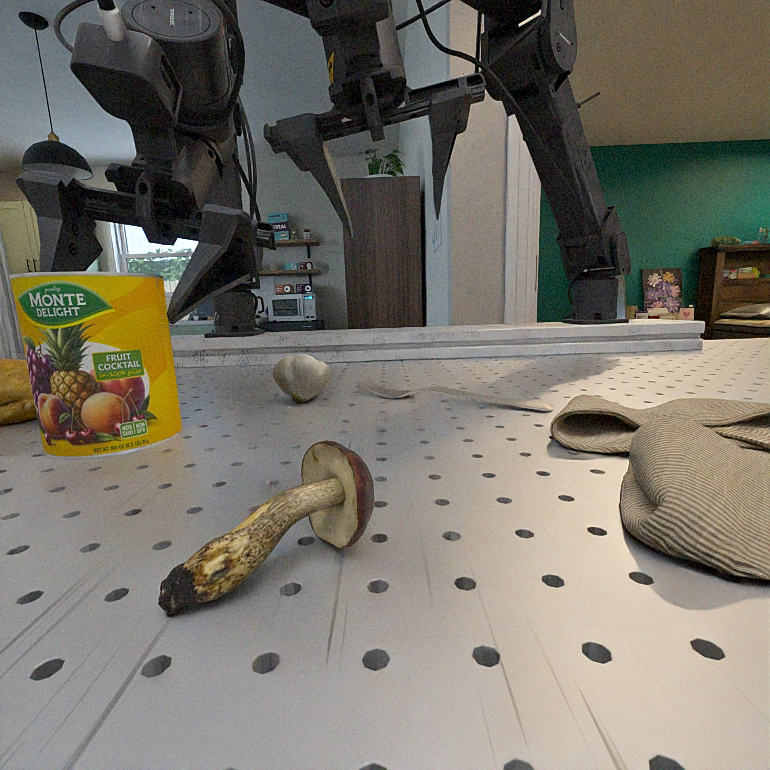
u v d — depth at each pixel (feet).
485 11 1.453
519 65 1.490
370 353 1.979
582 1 6.924
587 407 0.774
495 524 0.503
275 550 0.465
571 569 0.414
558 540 0.465
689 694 0.281
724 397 1.072
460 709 0.276
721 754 0.244
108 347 0.765
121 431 0.794
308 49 7.952
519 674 0.300
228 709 0.282
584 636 0.332
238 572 0.384
